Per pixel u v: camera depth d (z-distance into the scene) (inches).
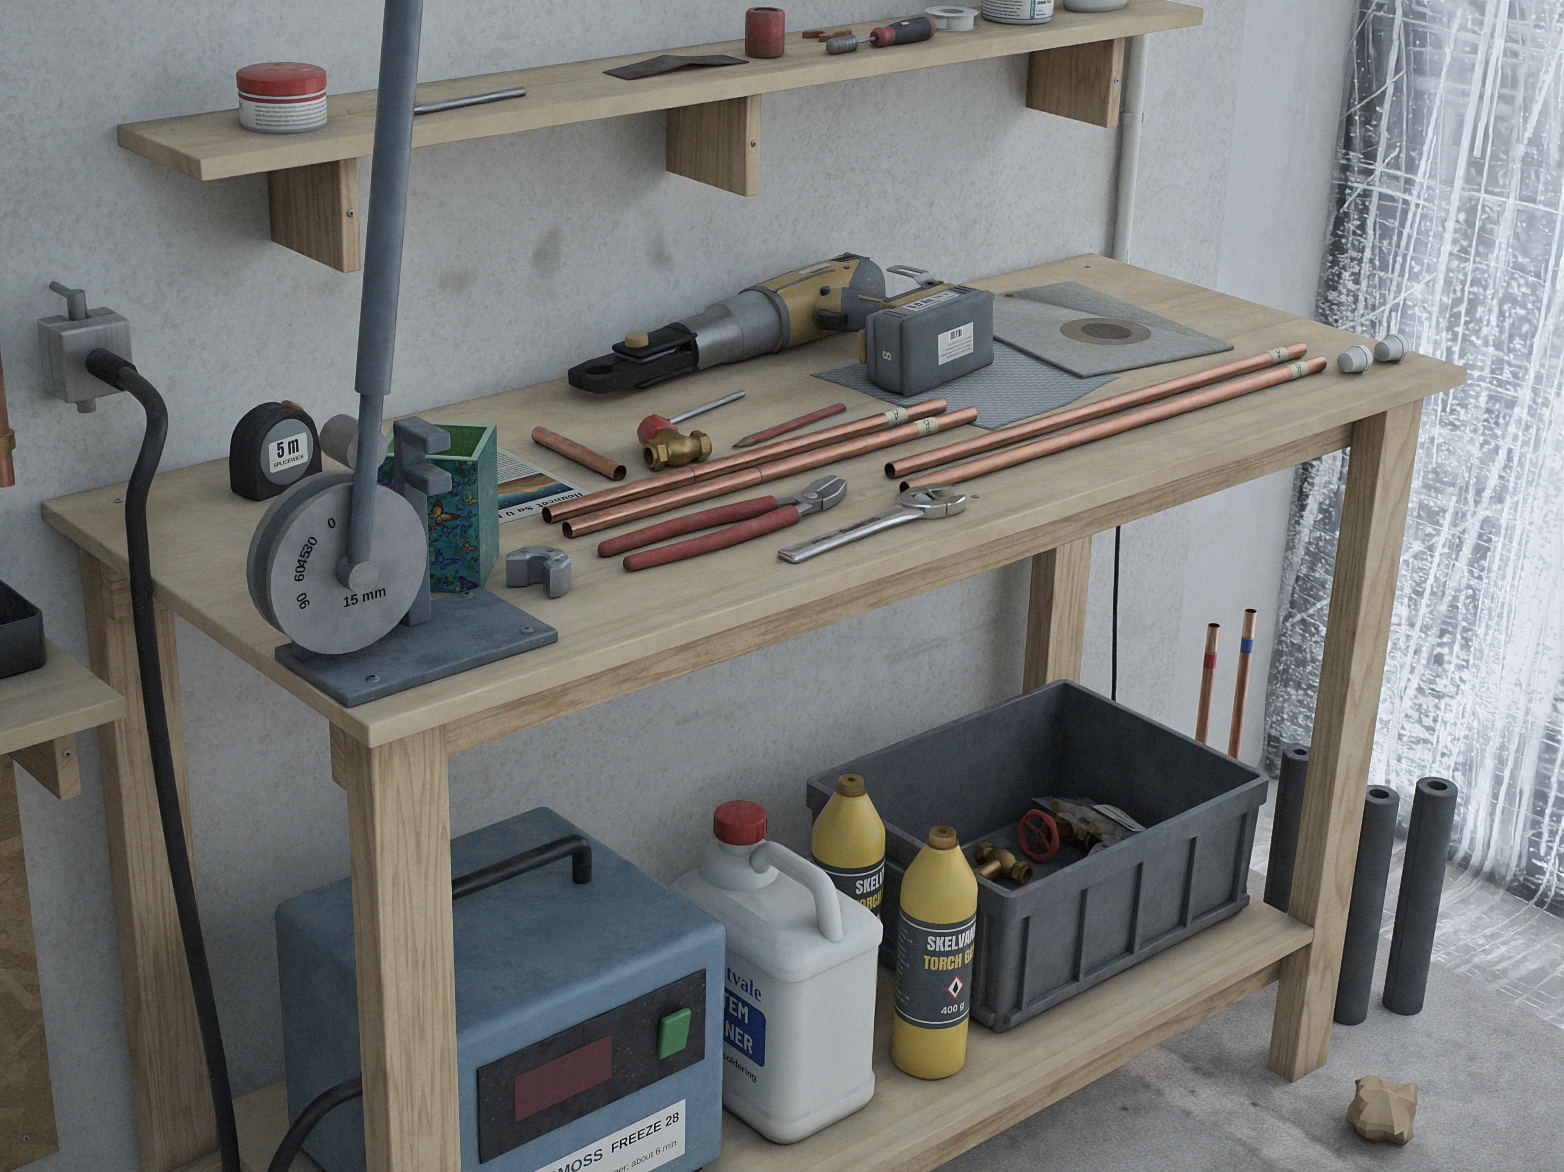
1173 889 98.96
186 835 81.88
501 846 85.91
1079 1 96.65
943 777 104.94
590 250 88.55
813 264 94.25
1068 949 95.28
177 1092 85.32
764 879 87.80
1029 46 92.51
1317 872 101.35
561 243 87.55
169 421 79.18
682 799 101.63
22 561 77.30
